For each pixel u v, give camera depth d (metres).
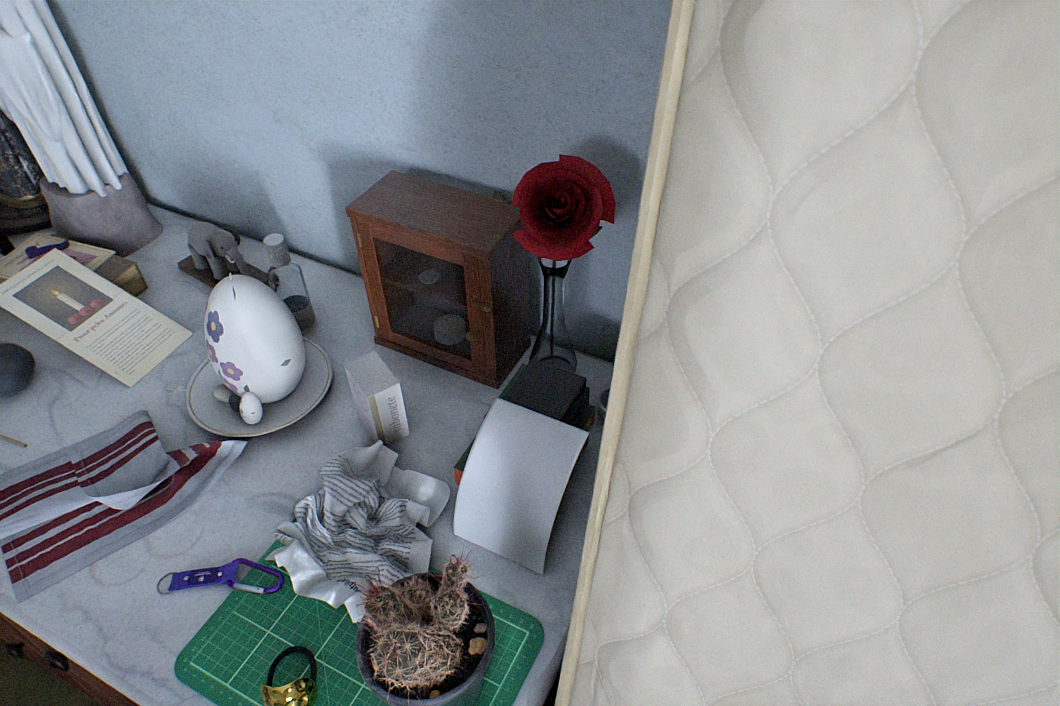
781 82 0.306
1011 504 0.347
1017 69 0.270
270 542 0.690
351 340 0.889
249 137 0.933
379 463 0.737
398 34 0.725
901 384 0.343
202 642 0.619
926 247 0.313
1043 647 0.372
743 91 0.317
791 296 0.348
